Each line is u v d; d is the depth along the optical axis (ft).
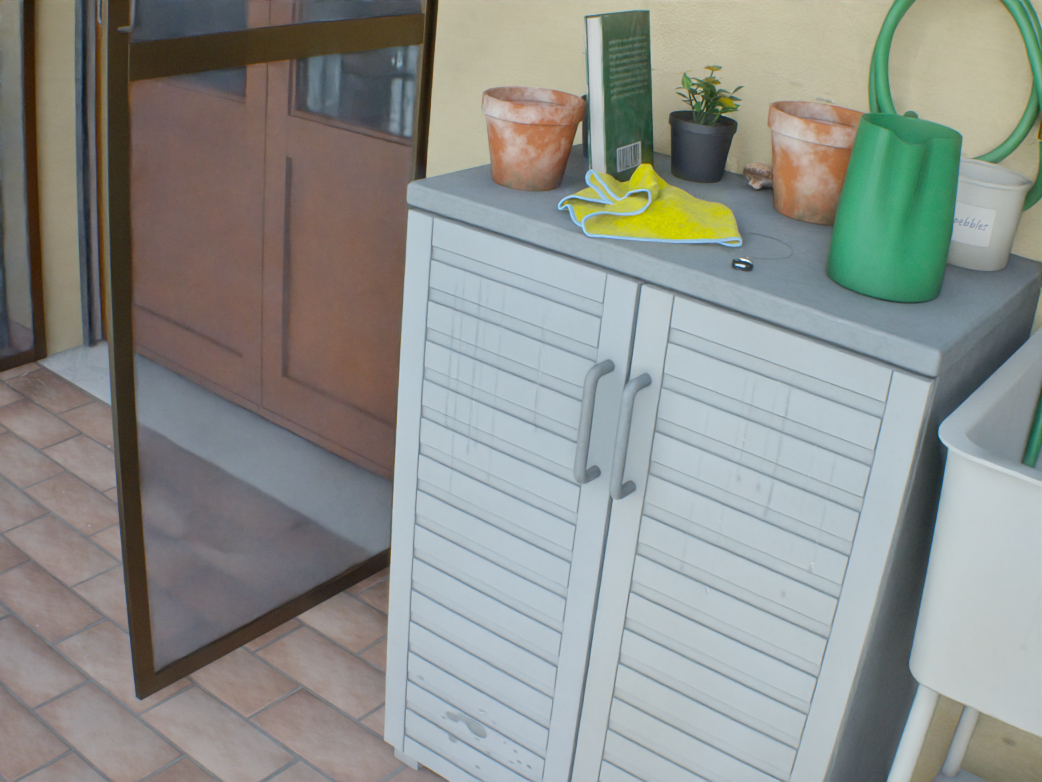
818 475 3.967
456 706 5.463
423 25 6.213
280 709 6.241
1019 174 4.457
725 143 5.067
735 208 4.804
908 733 3.994
